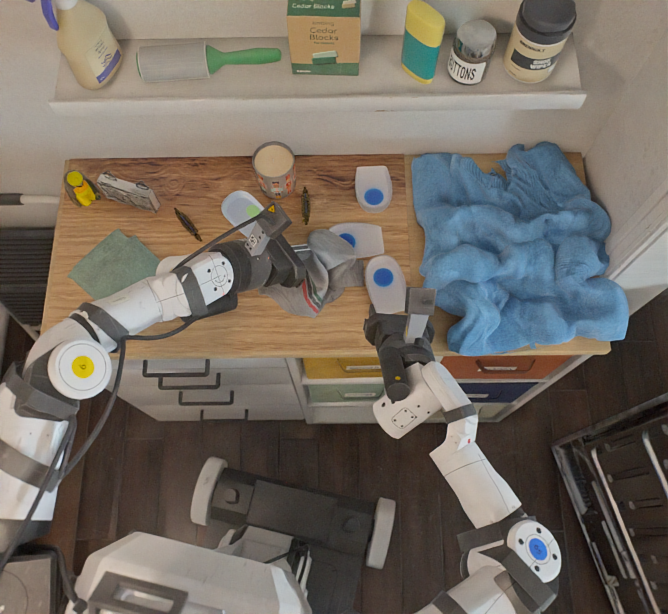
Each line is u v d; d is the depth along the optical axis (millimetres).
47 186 1531
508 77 1040
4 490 760
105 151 1393
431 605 803
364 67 1051
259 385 1591
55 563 748
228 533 1443
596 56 1126
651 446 1494
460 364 1428
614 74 1171
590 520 1937
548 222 1290
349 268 1290
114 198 1364
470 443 944
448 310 1255
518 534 850
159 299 947
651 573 1643
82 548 2050
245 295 1306
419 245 1338
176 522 2071
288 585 771
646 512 1582
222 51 1065
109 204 1376
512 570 822
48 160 1425
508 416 2163
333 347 1268
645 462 1520
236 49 1066
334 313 1291
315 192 1378
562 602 1980
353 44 976
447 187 1348
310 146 1381
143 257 1274
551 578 836
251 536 1409
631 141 1196
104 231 1356
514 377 1543
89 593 733
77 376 816
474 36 966
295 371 1456
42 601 729
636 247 1157
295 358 1368
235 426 2166
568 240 1249
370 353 1267
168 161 1408
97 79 1024
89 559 763
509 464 2113
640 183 1163
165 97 1016
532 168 1346
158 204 1364
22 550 811
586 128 1327
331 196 1374
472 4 1013
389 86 1038
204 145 1375
